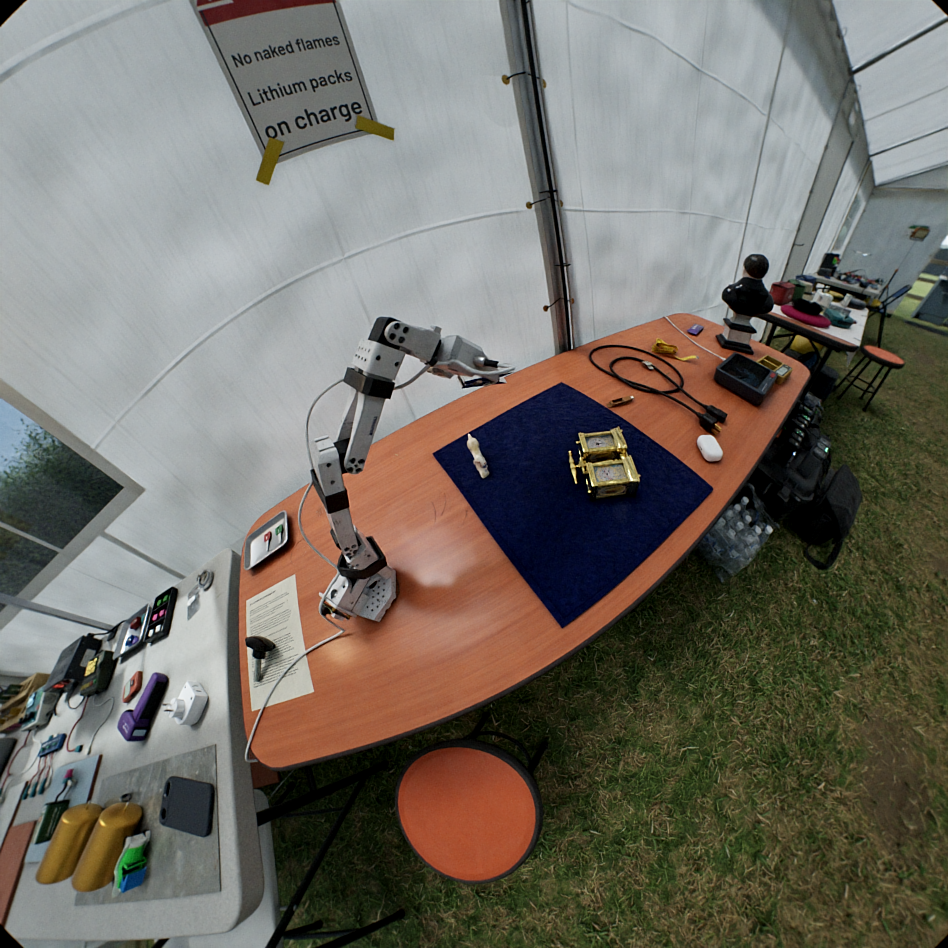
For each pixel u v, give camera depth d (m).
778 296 0.824
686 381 0.564
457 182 0.362
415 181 0.333
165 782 0.172
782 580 0.709
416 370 0.624
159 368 0.300
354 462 0.263
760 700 0.486
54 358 0.166
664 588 0.902
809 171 0.591
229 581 0.476
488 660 0.309
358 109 0.203
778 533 0.832
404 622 0.364
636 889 0.262
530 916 0.265
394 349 0.230
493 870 0.220
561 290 0.633
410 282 0.480
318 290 0.402
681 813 0.368
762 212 0.685
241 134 0.163
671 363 0.625
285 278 0.353
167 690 0.293
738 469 0.379
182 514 0.479
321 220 0.316
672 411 0.509
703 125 0.355
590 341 0.805
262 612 0.406
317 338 0.463
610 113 0.308
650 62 0.225
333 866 0.382
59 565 0.288
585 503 0.423
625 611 0.307
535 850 0.400
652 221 0.565
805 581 0.658
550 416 0.569
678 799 0.399
